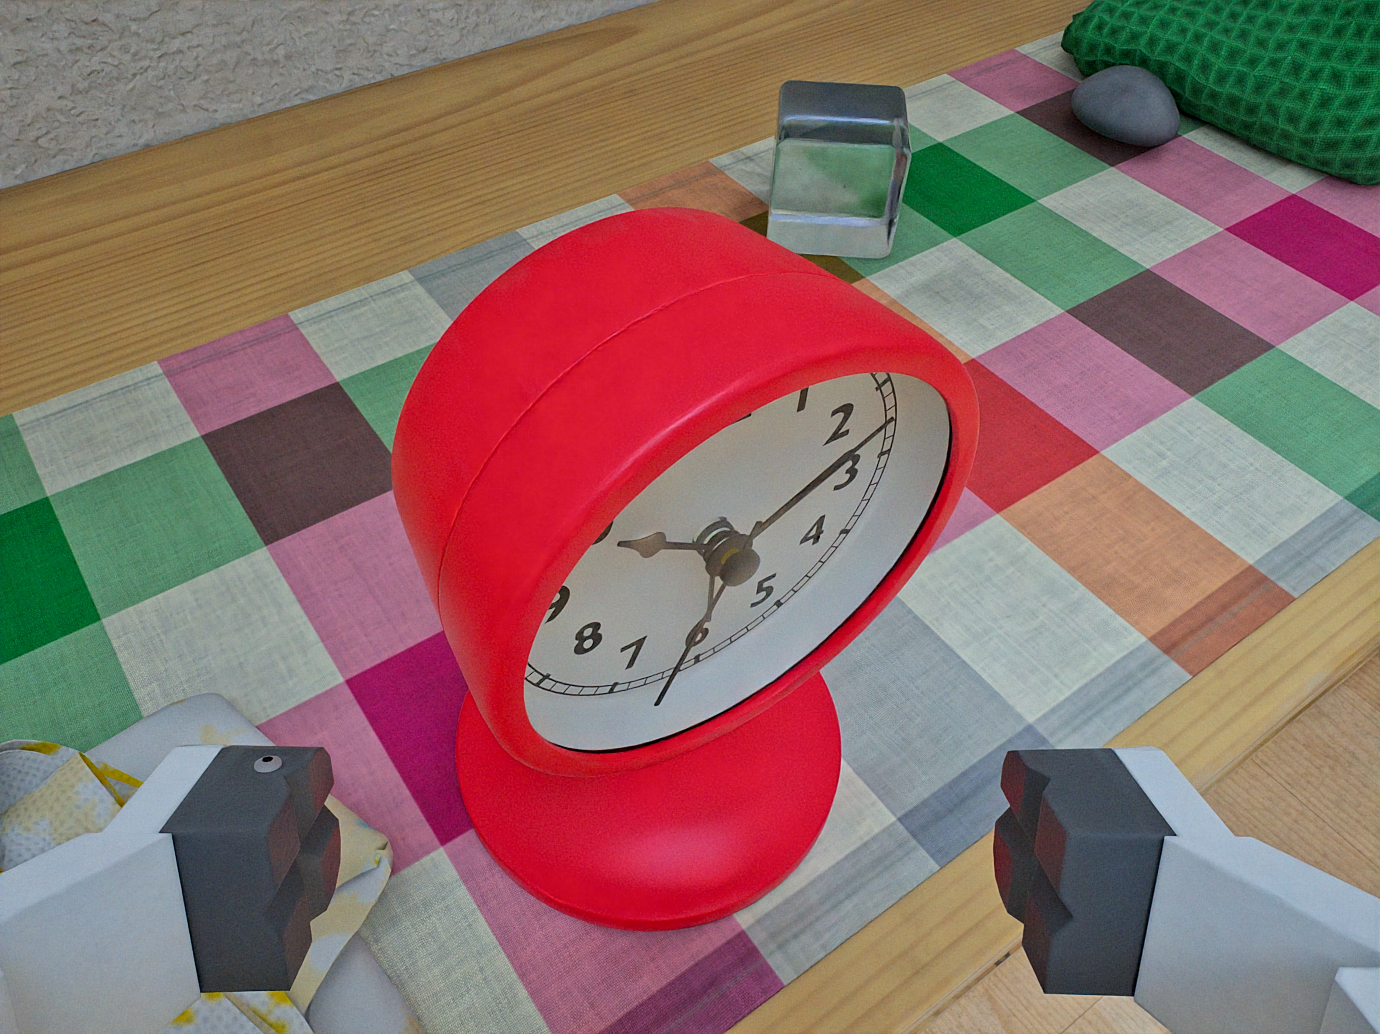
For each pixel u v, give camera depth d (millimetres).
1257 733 288
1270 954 84
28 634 301
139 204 445
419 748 279
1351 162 450
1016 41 553
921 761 278
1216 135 491
